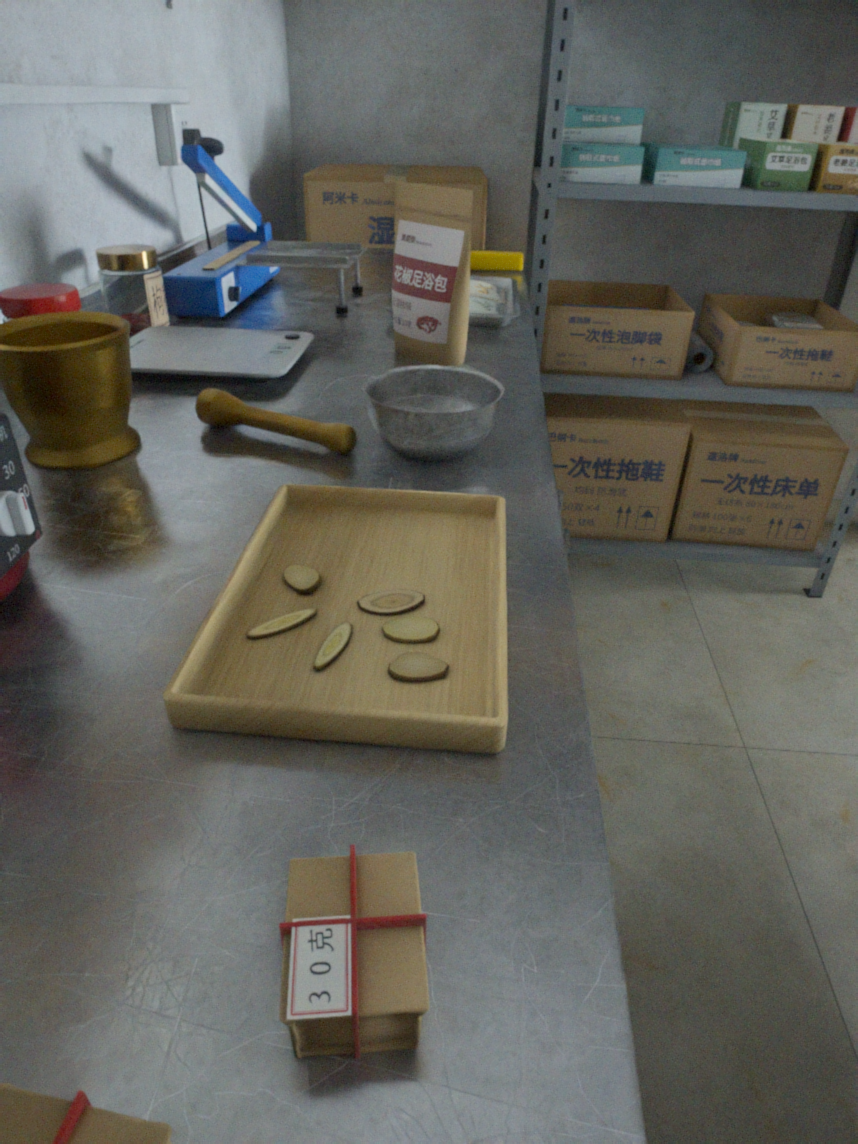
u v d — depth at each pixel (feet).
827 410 7.110
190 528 1.783
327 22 5.800
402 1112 0.761
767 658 5.806
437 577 1.598
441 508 1.819
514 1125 0.752
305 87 6.058
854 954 3.764
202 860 1.013
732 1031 3.442
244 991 0.864
